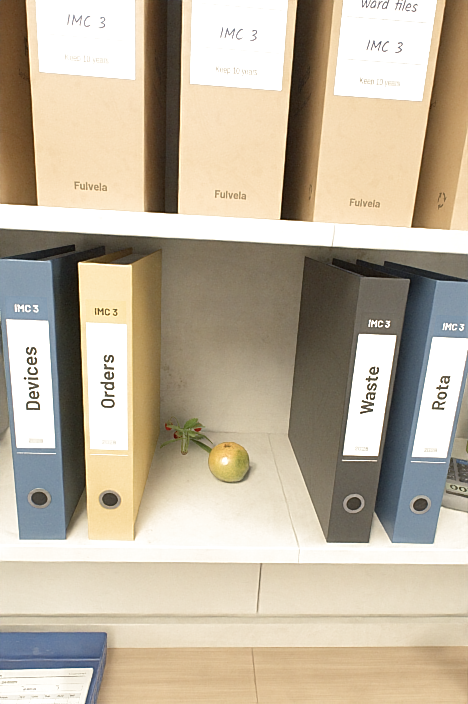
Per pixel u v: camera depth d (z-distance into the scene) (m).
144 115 0.428
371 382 0.498
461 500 0.625
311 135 0.485
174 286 0.758
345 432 0.514
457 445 0.829
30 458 0.501
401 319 0.481
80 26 0.404
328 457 0.558
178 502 0.615
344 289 0.519
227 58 0.416
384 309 0.477
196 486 0.655
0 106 0.438
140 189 0.443
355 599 0.893
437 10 0.414
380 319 0.480
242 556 0.540
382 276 0.529
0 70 0.435
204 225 0.436
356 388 0.499
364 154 0.445
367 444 0.519
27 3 0.396
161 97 0.590
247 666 0.906
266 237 0.442
